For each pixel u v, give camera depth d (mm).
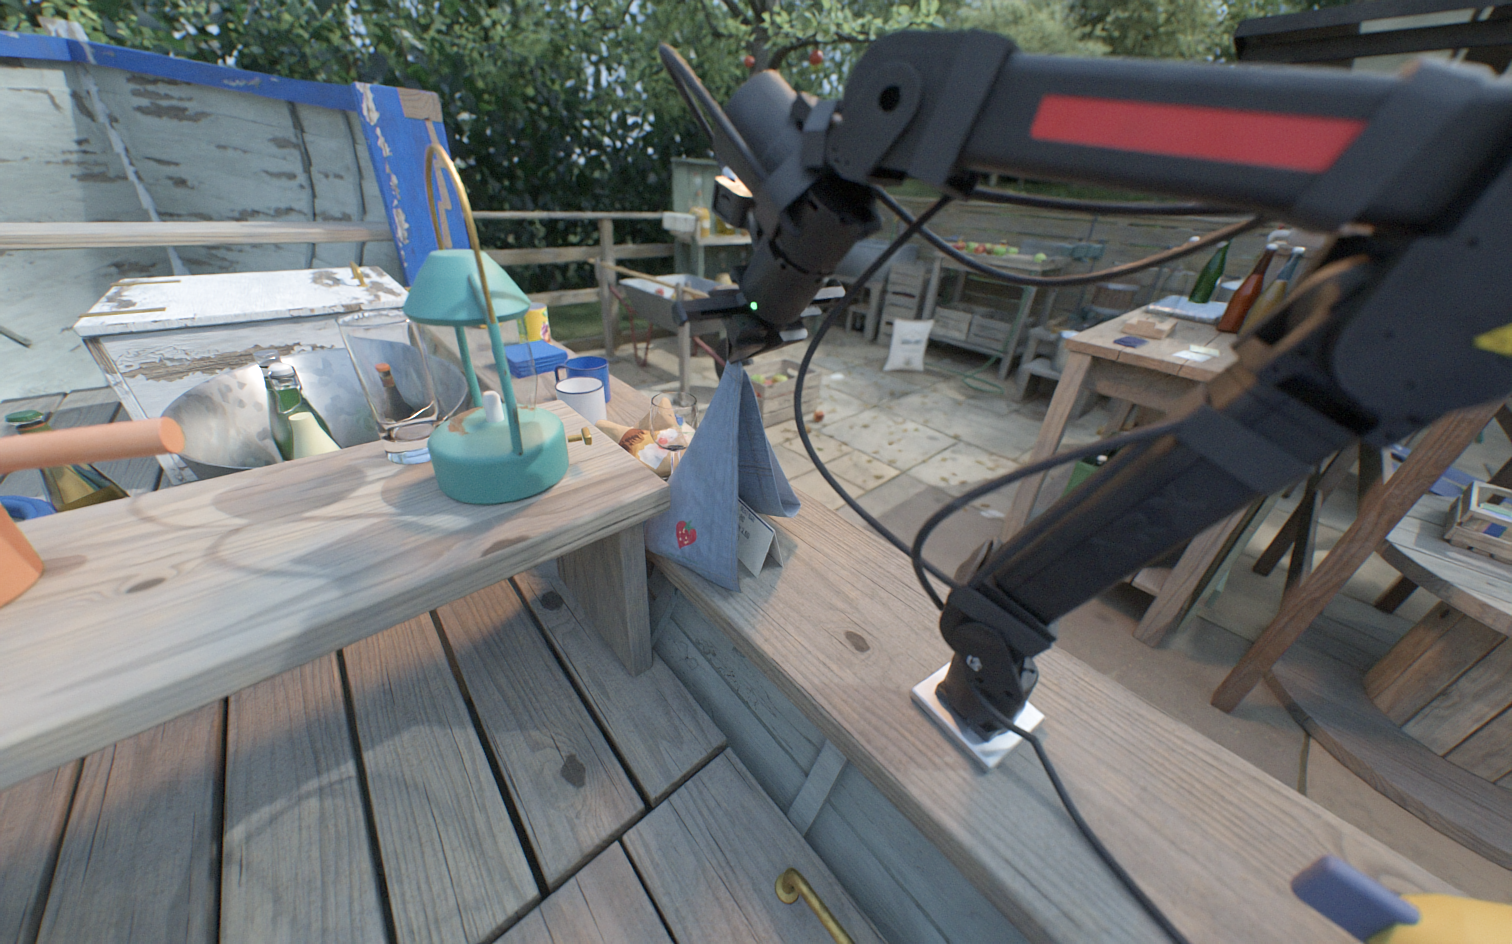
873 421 3011
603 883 446
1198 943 303
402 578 372
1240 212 259
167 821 471
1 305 1540
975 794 372
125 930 404
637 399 999
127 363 844
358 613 351
